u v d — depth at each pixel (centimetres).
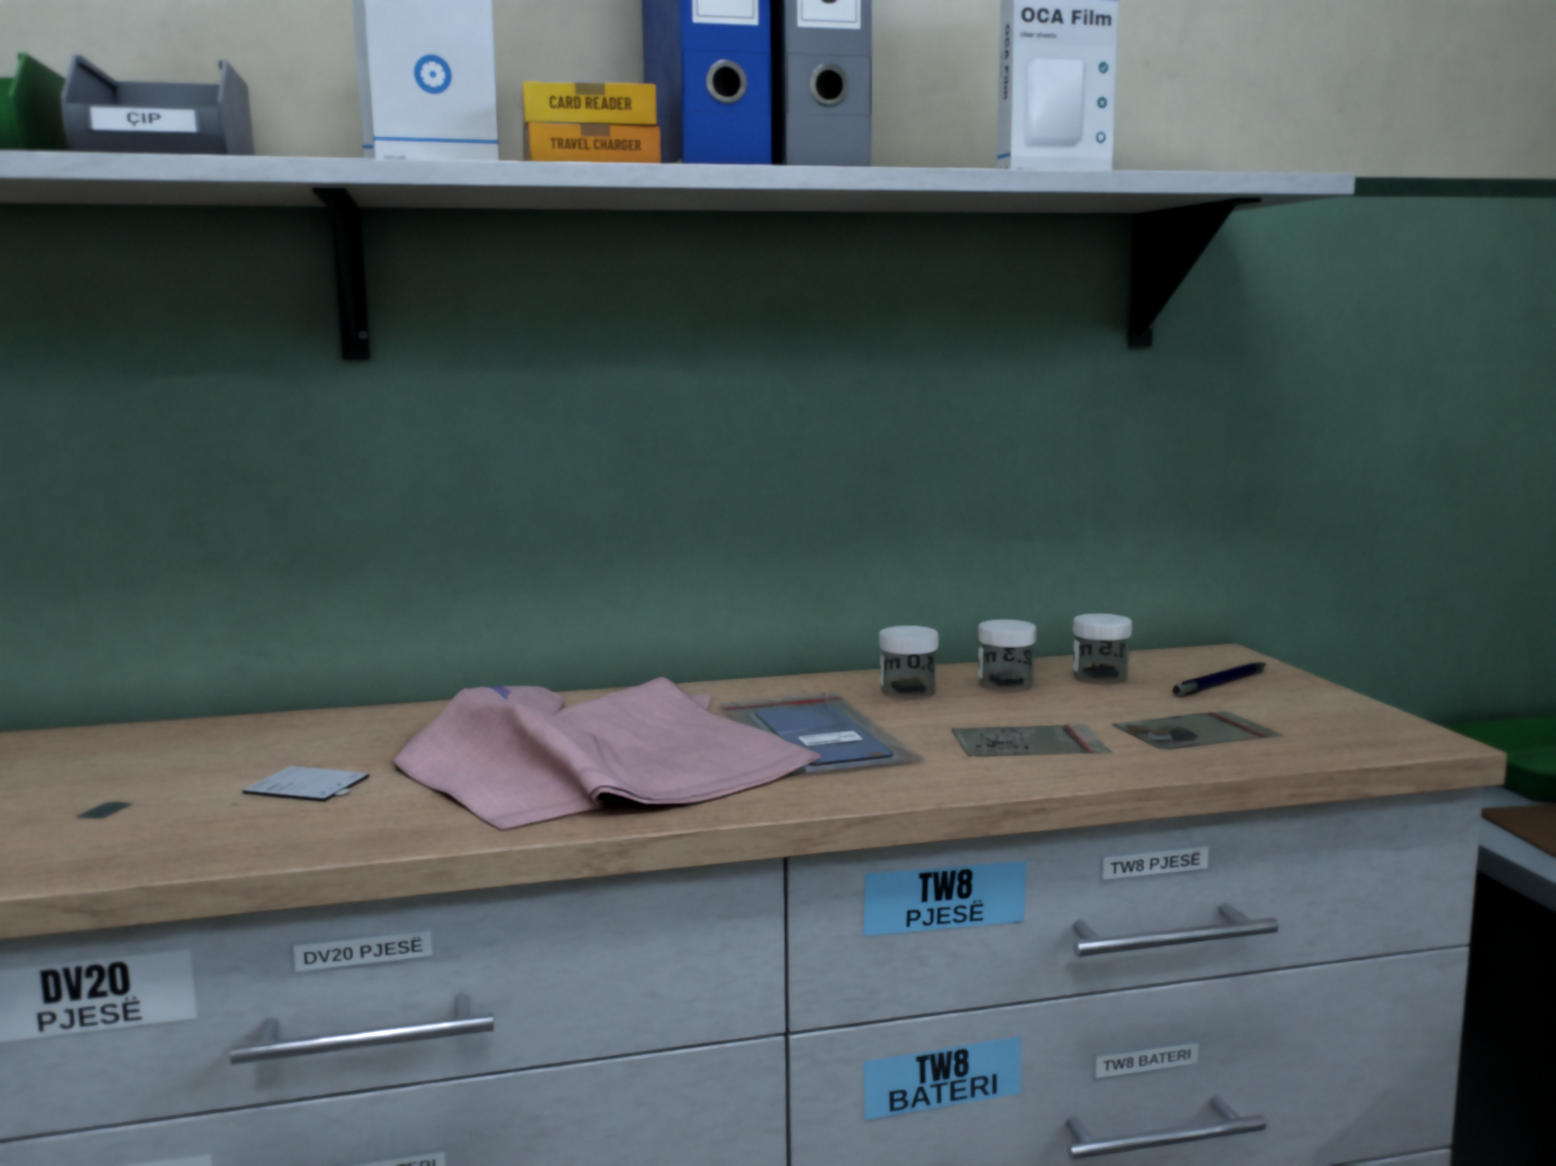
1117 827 107.5
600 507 131.6
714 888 100.5
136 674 124.6
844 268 132.7
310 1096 96.3
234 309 120.7
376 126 106.3
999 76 122.5
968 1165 110.2
